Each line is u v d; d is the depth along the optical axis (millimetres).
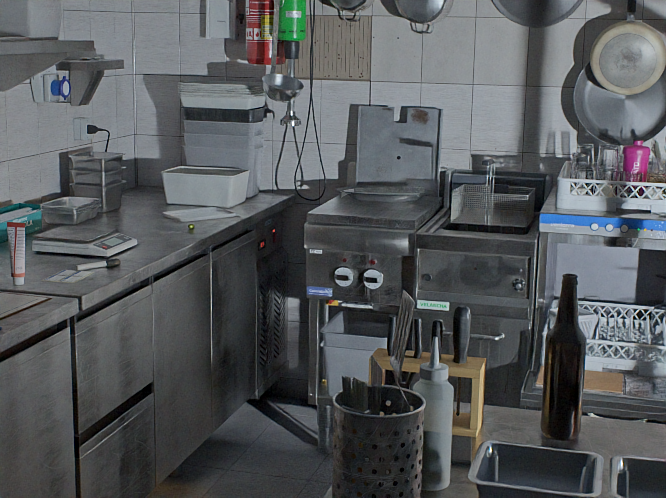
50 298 2683
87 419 2847
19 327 2443
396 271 3706
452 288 3617
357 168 4231
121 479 3073
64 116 3988
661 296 4000
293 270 4486
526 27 4039
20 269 2812
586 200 3513
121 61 4106
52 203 3740
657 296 4004
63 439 2728
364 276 3717
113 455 3012
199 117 4258
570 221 3446
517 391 3605
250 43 4167
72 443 2776
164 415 3338
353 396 1477
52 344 2641
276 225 4381
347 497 1497
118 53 4369
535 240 3507
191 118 4268
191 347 3512
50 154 3911
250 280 4028
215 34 4339
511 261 3545
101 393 2914
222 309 3764
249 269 4009
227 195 4030
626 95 3961
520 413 1971
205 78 4425
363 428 1463
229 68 4389
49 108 3881
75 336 2753
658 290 3998
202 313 3584
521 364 3583
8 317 2514
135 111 4539
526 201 3725
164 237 3479
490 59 4098
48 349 2625
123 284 2940
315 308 3863
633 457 1520
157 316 3234
